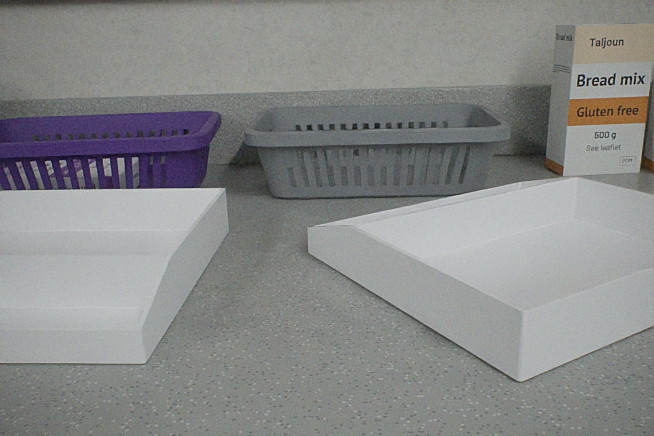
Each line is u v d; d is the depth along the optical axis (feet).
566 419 0.987
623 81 2.298
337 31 2.641
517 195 1.735
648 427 0.963
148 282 1.358
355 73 2.695
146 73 2.669
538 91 2.677
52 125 2.513
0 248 1.771
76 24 2.601
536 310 1.054
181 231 1.868
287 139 2.043
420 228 1.583
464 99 2.677
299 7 2.608
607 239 1.707
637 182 2.281
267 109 2.551
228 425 0.996
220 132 2.688
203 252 1.588
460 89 2.664
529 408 1.017
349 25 2.635
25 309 1.384
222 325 1.316
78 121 2.518
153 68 2.663
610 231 1.767
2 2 2.567
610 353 1.169
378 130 2.037
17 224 1.904
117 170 2.077
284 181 2.147
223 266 1.626
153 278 1.355
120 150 2.011
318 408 1.032
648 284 1.210
